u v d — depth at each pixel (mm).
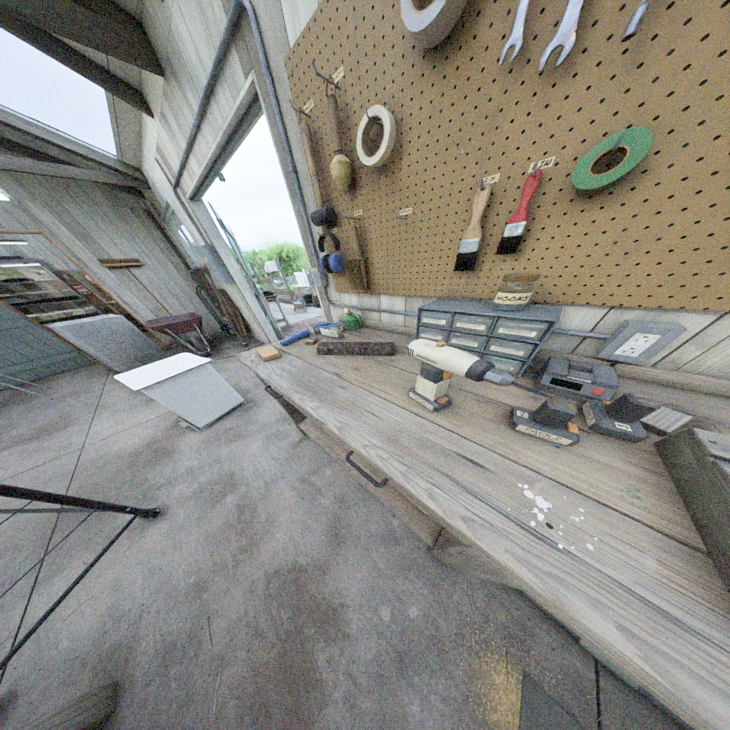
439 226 526
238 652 550
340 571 680
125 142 1478
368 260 744
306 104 554
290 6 468
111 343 2132
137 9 747
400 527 779
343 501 880
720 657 148
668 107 267
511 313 434
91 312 3725
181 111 951
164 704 491
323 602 620
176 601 647
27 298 3291
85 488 1036
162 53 808
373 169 545
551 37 288
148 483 1033
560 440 309
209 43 653
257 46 549
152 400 1750
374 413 416
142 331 4236
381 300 855
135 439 1331
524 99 332
